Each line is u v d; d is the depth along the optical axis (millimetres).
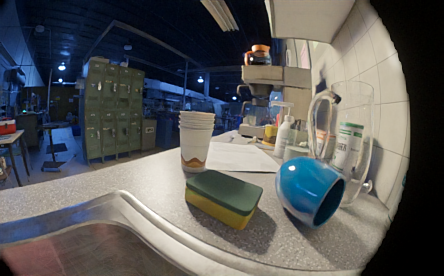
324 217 78
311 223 72
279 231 98
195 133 238
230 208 118
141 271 110
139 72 2413
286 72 539
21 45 2187
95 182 174
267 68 601
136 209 135
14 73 2216
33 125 1639
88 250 84
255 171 271
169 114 5783
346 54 175
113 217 113
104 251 100
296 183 108
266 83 621
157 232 106
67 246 64
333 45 246
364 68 102
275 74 579
